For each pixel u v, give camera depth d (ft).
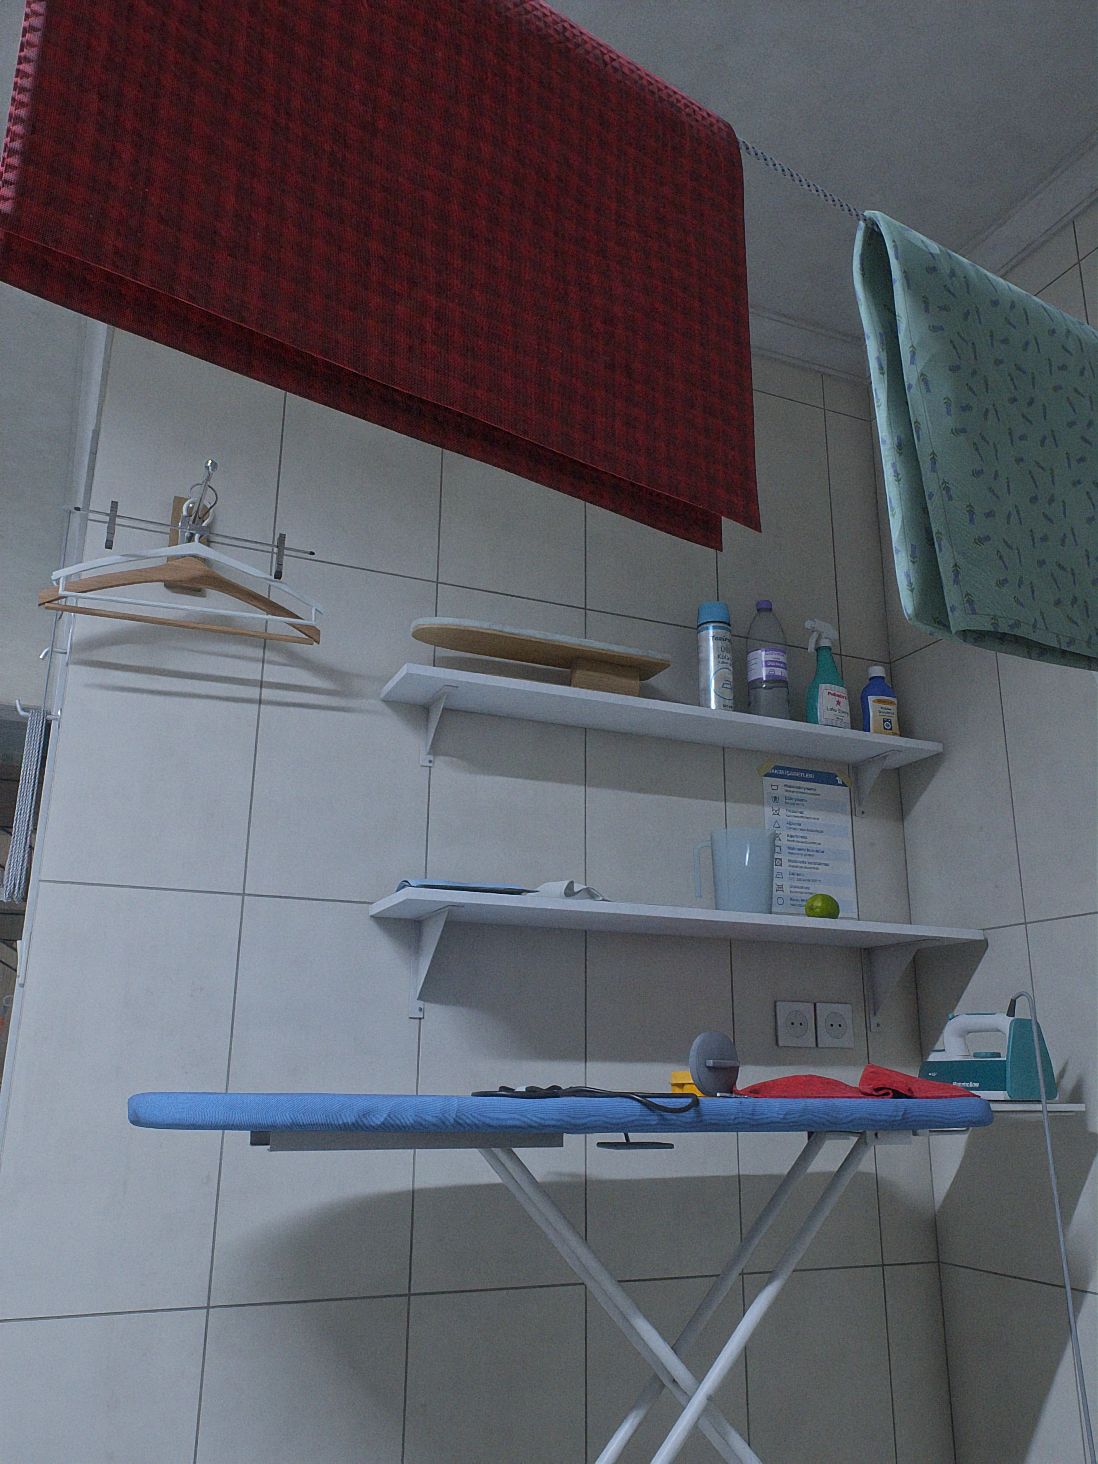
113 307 1.750
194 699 6.331
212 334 1.846
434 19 2.156
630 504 2.359
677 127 2.552
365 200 1.976
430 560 7.133
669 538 7.911
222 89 1.832
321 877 6.353
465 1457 5.878
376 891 6.456
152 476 6.566
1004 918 7.119
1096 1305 6.206
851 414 8.920
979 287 3.226
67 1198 5.478
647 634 7.633
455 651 7.039
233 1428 5.505
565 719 7.087
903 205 7.518
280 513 6.818
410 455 7.271
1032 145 7.034
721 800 7.525
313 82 1.966
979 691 7.552
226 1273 5.663
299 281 1.835
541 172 2.254
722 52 6.418
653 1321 6.447
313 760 6.507
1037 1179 6.656
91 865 5.901
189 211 1.734
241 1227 5.742
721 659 7.339
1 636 15.005
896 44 6.361
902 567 2.894
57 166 1.621
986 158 7.134
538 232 2.226
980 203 7.496
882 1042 7.532
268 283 1.794
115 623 6.268
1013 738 7.233
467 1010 6.486
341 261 1.906
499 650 6.919
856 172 7.250
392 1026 6.296
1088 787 6.663
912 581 2.890
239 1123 4.449
